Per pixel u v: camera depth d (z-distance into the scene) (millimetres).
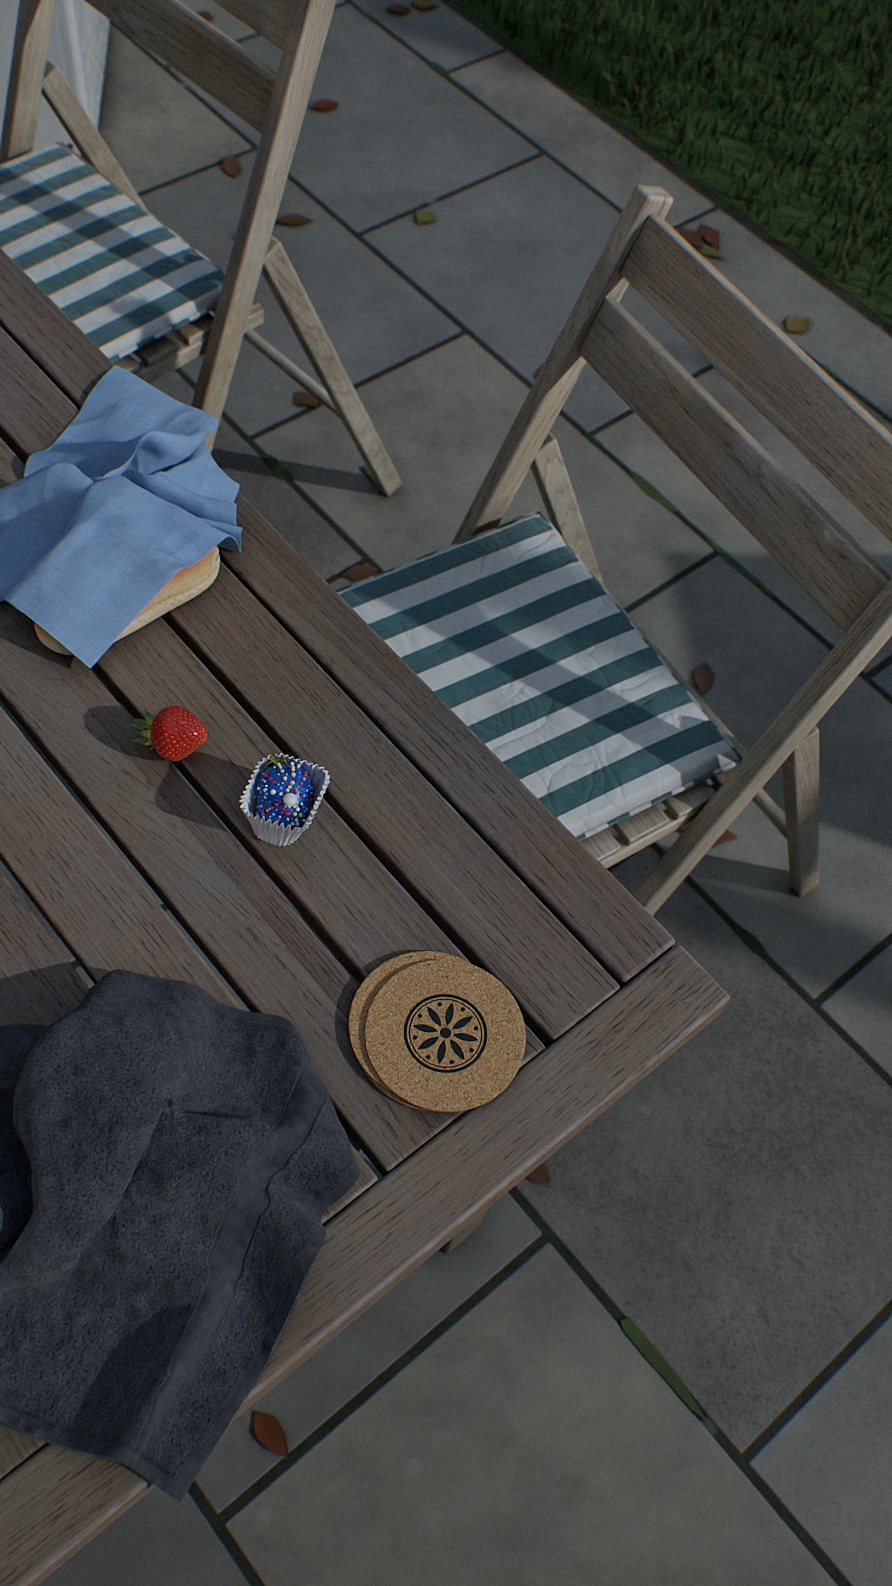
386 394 2191
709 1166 1576
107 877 882
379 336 2261
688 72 2752
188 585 987
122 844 901
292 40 1357
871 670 1984
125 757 931
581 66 2729
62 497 993
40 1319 737
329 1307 757
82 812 906
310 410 2158
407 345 2256
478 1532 1360
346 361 2223
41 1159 727
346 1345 1440
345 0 2777
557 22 2804
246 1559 1330
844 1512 1399
